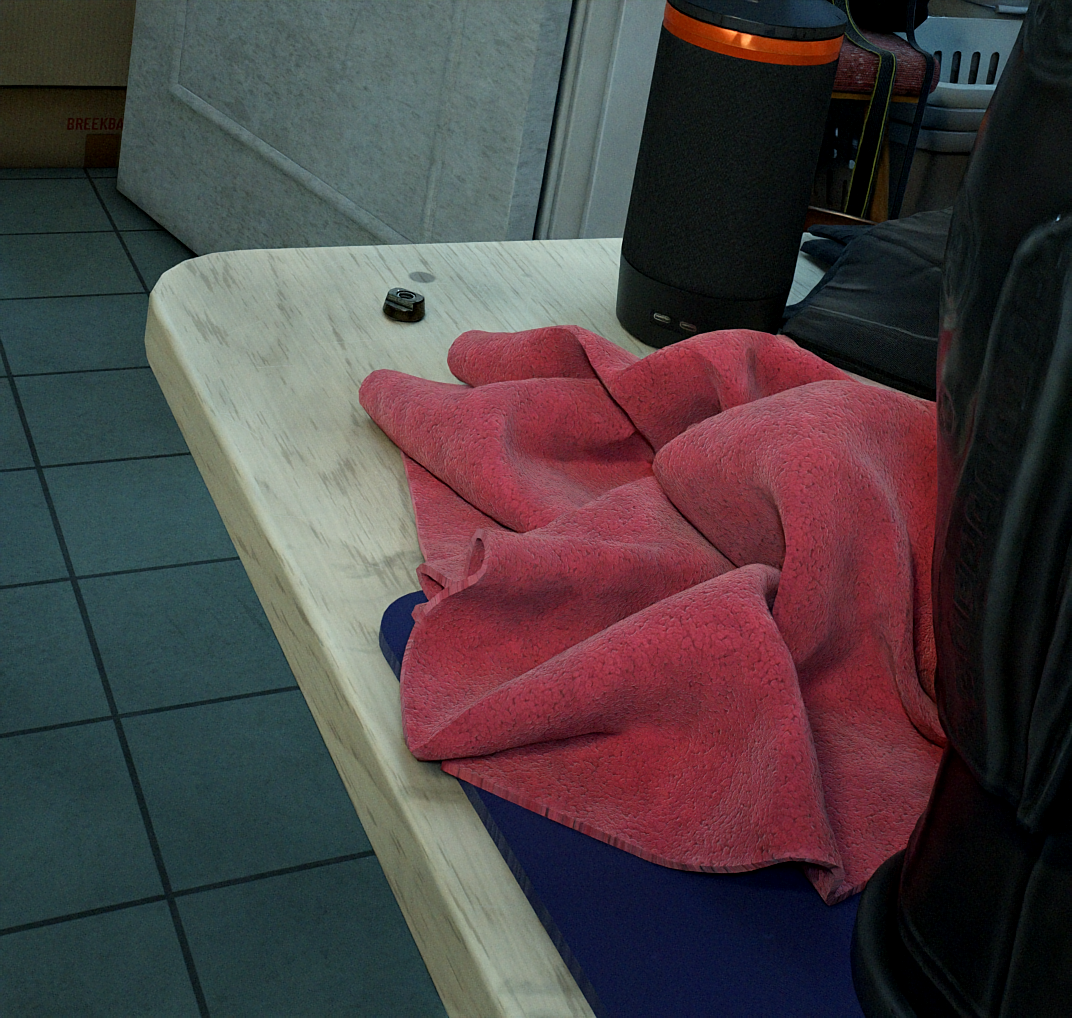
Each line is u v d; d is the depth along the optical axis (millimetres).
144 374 2028
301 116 2135
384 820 357
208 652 1557
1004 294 267
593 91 1834
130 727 1449
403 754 361
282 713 1493
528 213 1841
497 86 1829
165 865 1313
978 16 3266
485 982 312
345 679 383
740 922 327
